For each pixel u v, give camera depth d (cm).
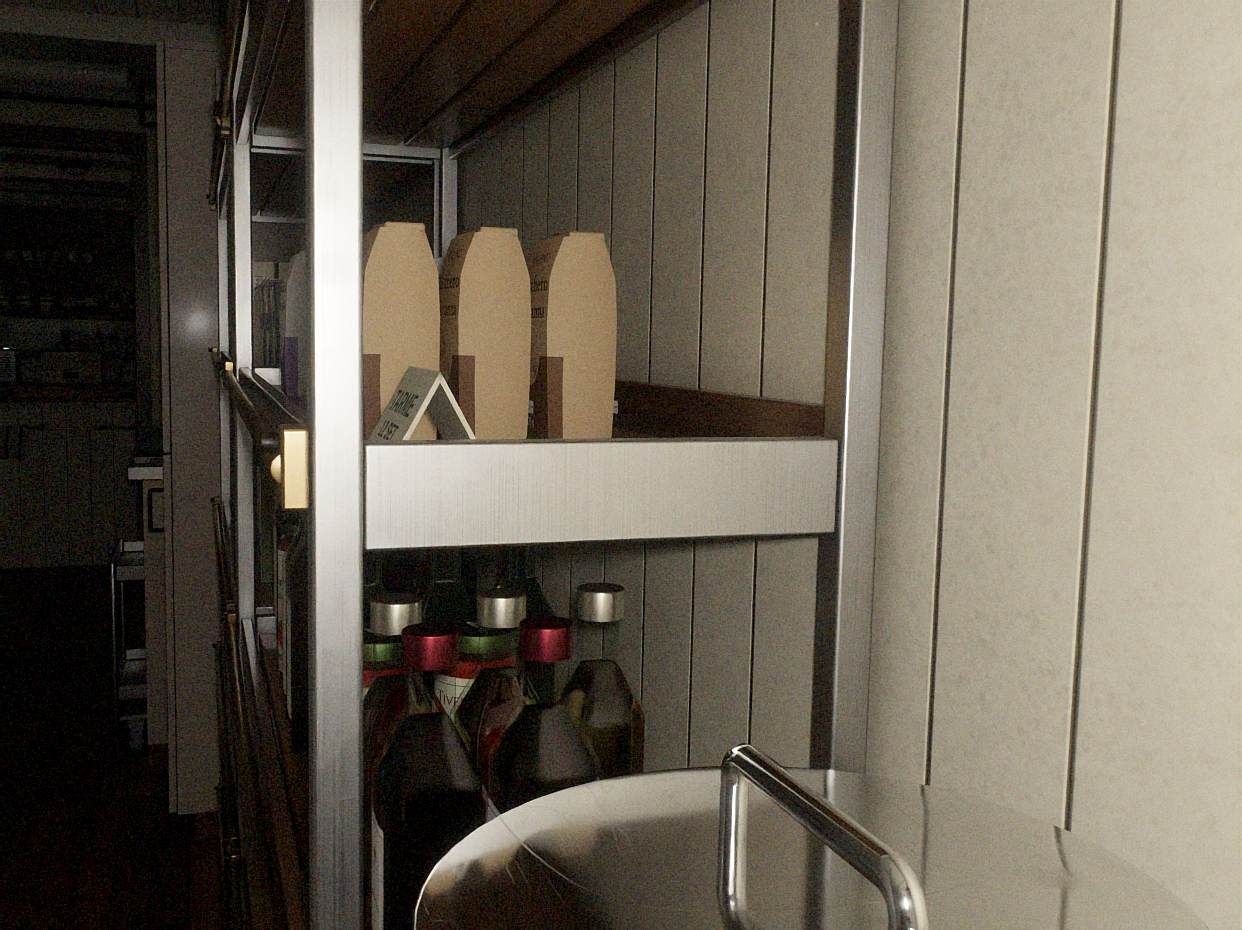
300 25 104.6
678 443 63.9
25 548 581.5
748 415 80.6
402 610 74.6
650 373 104.0
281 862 93.3
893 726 68.3
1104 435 52.1
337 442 57.7
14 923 259.2
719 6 89.4
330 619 58.4
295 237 293.8
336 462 57.8
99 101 436.2
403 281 82.5
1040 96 55.7
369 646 91.6
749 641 86.0
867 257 66.3
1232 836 45.9
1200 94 46.9
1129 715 50.9
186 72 281.8
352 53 56.0
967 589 61.5
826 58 74.4
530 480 61.4
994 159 59.0
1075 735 54.1
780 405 76.2
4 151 553.4
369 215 261.5
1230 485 45.8
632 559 109.0
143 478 339.8
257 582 206.9
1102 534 52.3
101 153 567.0
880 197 66.2
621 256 110.6
